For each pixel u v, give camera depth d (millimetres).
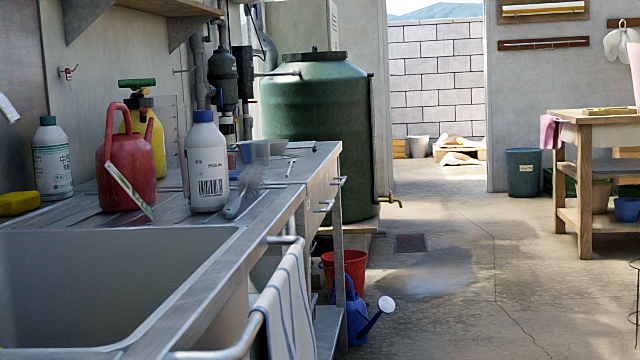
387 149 6230
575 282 3510
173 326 725
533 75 5975
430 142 9167
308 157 2184
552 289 3419
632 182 5653
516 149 6011
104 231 1255
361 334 2778
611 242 4249
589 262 3848
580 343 2743
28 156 1612
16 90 1571
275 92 4012
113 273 1262
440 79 9046
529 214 5168
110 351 666
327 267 3384
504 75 5999
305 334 1030
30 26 1641
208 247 1239
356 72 4055
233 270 933
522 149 6007
